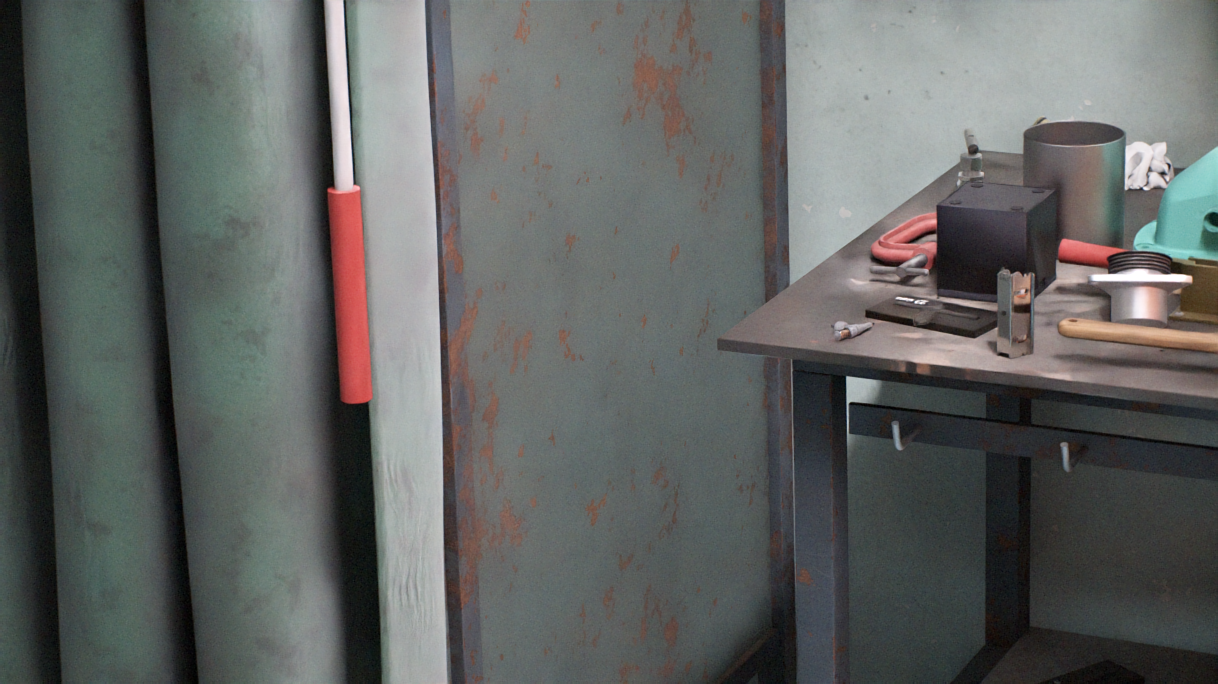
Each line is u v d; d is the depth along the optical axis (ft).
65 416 7.187
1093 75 11.640
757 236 12.202
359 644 7.567
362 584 7.539
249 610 7.171
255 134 6.859
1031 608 12.383
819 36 12.056
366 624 7.575
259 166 6.883
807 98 12.152
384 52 6.893
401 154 6.993
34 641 7.595
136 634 7.332
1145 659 11.863
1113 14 11.540
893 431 9.767
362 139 6.895
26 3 6.951
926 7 11.839
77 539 7.272
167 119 6.854
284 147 6.922
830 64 12.071
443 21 9.716
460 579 10.213
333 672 7.384
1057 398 9.753
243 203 6.889
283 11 6.862
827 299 10.220
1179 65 11.491
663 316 11.511
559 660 11.046
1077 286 10.265
